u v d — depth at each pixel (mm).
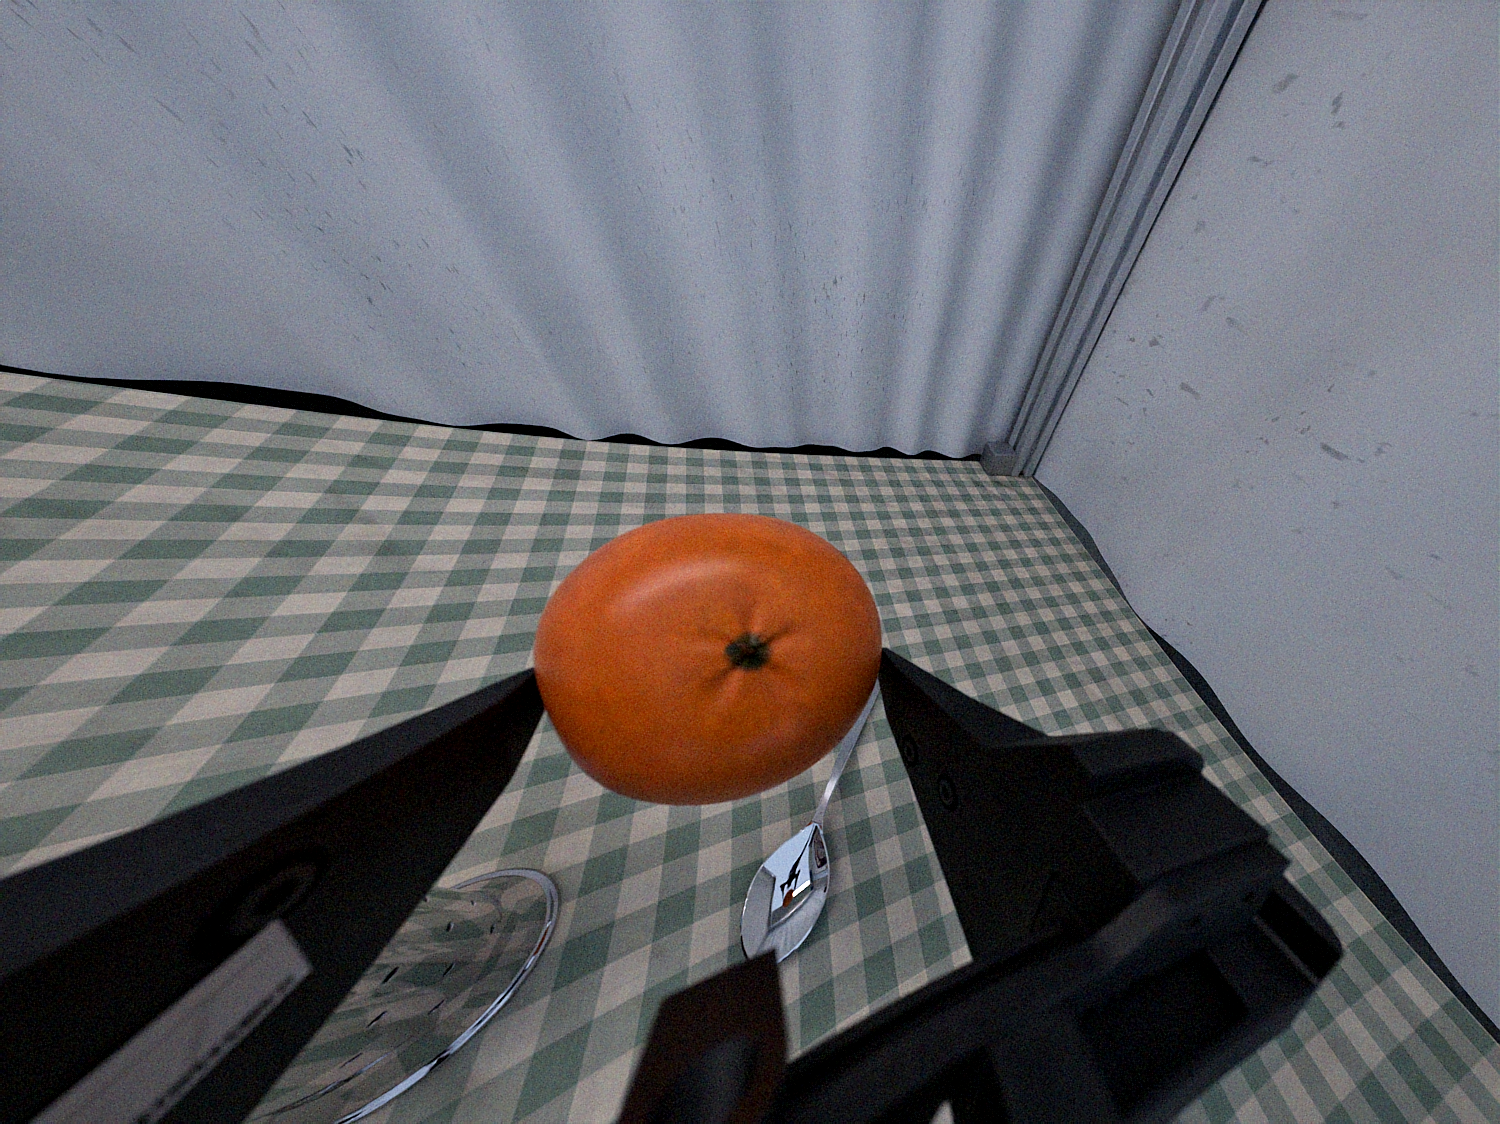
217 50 289
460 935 180
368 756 66
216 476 329
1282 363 356
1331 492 322
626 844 239
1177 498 439
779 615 88
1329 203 333
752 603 87
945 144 375
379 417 441
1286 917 71
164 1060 54
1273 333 361
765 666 87
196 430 348
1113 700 389
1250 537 368
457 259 343
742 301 397
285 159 310
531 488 380
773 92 330
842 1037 50
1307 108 338
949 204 397
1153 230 429
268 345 369
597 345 399
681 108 319
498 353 387
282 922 59
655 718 78
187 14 283
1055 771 66
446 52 297
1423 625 301
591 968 212
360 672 269
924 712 101
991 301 468
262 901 56
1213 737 392
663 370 419
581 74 308
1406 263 301
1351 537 321
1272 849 65
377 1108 187
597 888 227
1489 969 306
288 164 311
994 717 93
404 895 71
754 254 379
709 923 227
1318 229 338
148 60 285
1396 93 310
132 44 282
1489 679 280
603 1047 201
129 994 51
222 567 293
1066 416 558
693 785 85
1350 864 1346
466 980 189
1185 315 416
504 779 85
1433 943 325
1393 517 303
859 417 518
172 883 51
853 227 388
